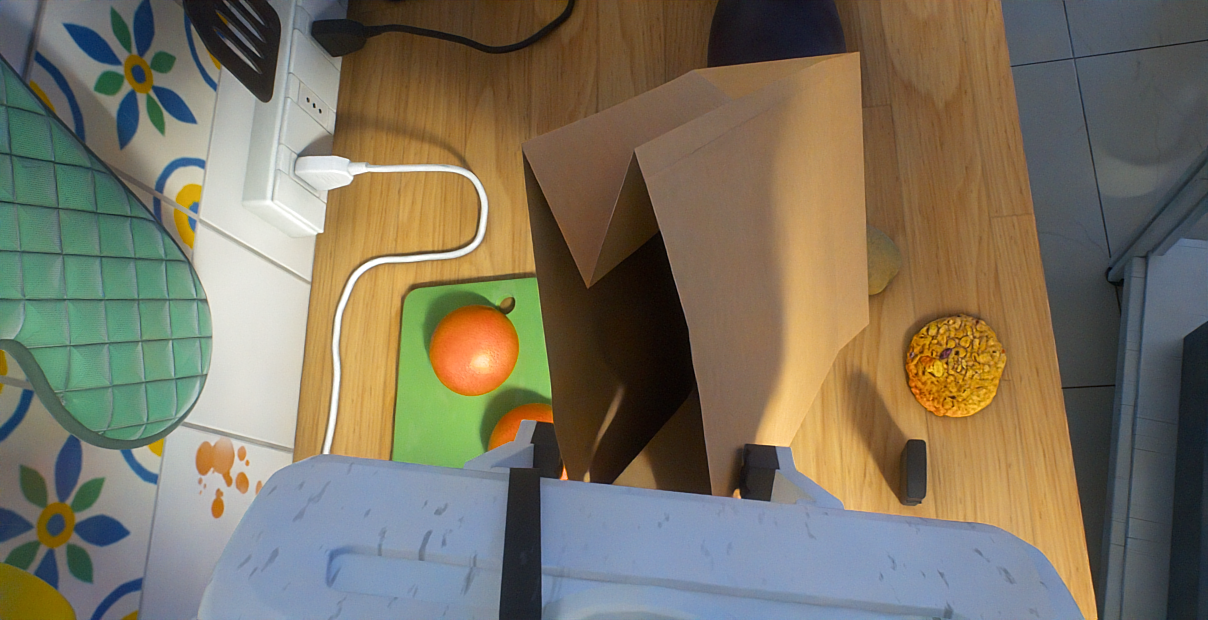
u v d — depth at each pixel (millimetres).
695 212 247
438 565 194
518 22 798
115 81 563
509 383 689
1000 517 582
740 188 287
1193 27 1501
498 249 735
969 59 681
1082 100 1512
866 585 196
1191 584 1072
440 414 696
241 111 690
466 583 189
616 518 212
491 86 785
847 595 192
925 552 209
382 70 821
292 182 699
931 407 607
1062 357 1400
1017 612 188
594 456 284
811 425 630
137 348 478
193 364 519
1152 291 1255
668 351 386
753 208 299
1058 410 593
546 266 248
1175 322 1236
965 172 656
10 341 414
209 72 653
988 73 674
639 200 249
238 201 678
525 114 767
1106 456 1343
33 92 437
